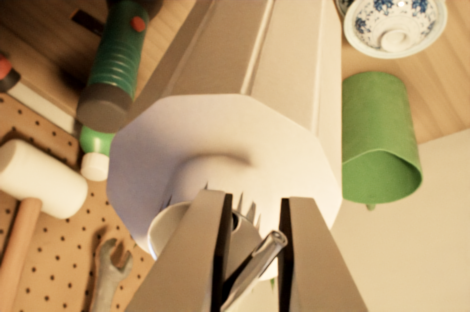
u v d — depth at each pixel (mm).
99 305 647
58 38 737
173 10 686
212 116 165
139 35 601
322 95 188
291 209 134
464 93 769
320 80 195
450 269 773
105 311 652
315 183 173
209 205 133
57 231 693
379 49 604
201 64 178
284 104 167
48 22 716
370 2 567
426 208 839
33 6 696
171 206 156
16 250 591
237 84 165
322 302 97
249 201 160
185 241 115
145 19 619
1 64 576
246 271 113
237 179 164
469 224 788
